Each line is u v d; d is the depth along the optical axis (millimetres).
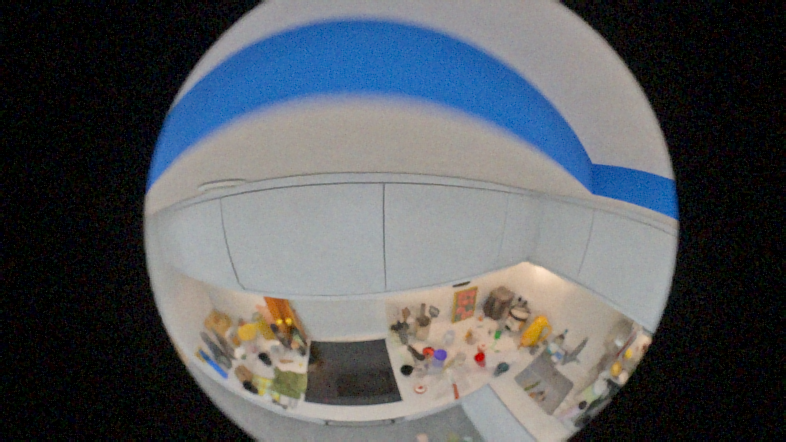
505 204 559
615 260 219
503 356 645
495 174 290
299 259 379
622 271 170
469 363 697
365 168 316
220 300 487
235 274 293
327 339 831
